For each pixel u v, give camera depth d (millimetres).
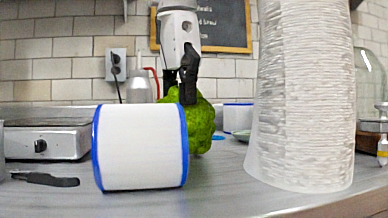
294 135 245
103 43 784
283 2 248
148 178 239
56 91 753
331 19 228
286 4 246
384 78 1063
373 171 280
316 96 232
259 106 304
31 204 204
